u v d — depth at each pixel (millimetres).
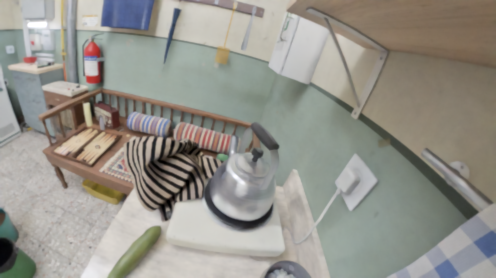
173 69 1264
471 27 64
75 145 961
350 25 231
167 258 303
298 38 534
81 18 987
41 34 1000
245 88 1333
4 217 516
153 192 334
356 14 179
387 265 167
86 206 1011
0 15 717
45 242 663
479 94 96
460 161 113
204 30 1109
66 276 588
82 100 1085
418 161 173
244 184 328
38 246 619
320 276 271
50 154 811
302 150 567
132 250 263
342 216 301
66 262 648
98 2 936
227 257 344
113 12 931
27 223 676
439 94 149
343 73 406
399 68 224
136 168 334
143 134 1338
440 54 135
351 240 255
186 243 309
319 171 434
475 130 100
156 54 1199
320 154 450
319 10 227
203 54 1203
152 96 1385
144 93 1371
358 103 315
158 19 1056
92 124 1225
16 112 1246
